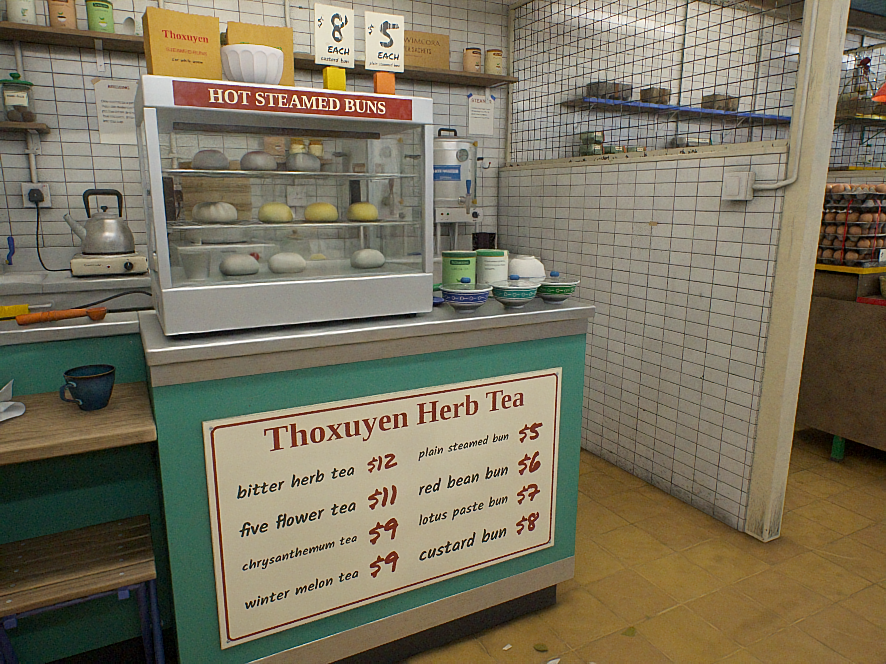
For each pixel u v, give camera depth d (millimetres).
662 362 2410
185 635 1248
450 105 3095
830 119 1831
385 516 1406
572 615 1732
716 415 2210
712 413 2224
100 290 2183
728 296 2119
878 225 2638
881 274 2634
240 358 1191
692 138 3694
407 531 1441
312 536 1330
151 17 1184
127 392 1307
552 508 1642
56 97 2345
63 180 2405
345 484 1343
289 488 1285
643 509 2322
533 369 1531
